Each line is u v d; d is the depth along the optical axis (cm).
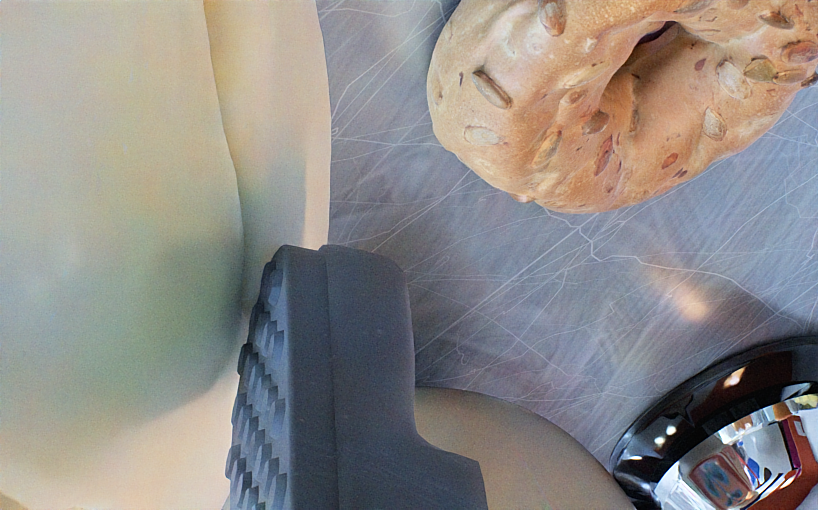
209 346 16.9
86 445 15.8
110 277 15.2
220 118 16.0
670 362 58.8
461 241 48.6
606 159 42.5
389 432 14.5
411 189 45.9
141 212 15.2
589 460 50.3
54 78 14.6
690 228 52.6
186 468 17.7
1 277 14.6
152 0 15.2
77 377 15.3
